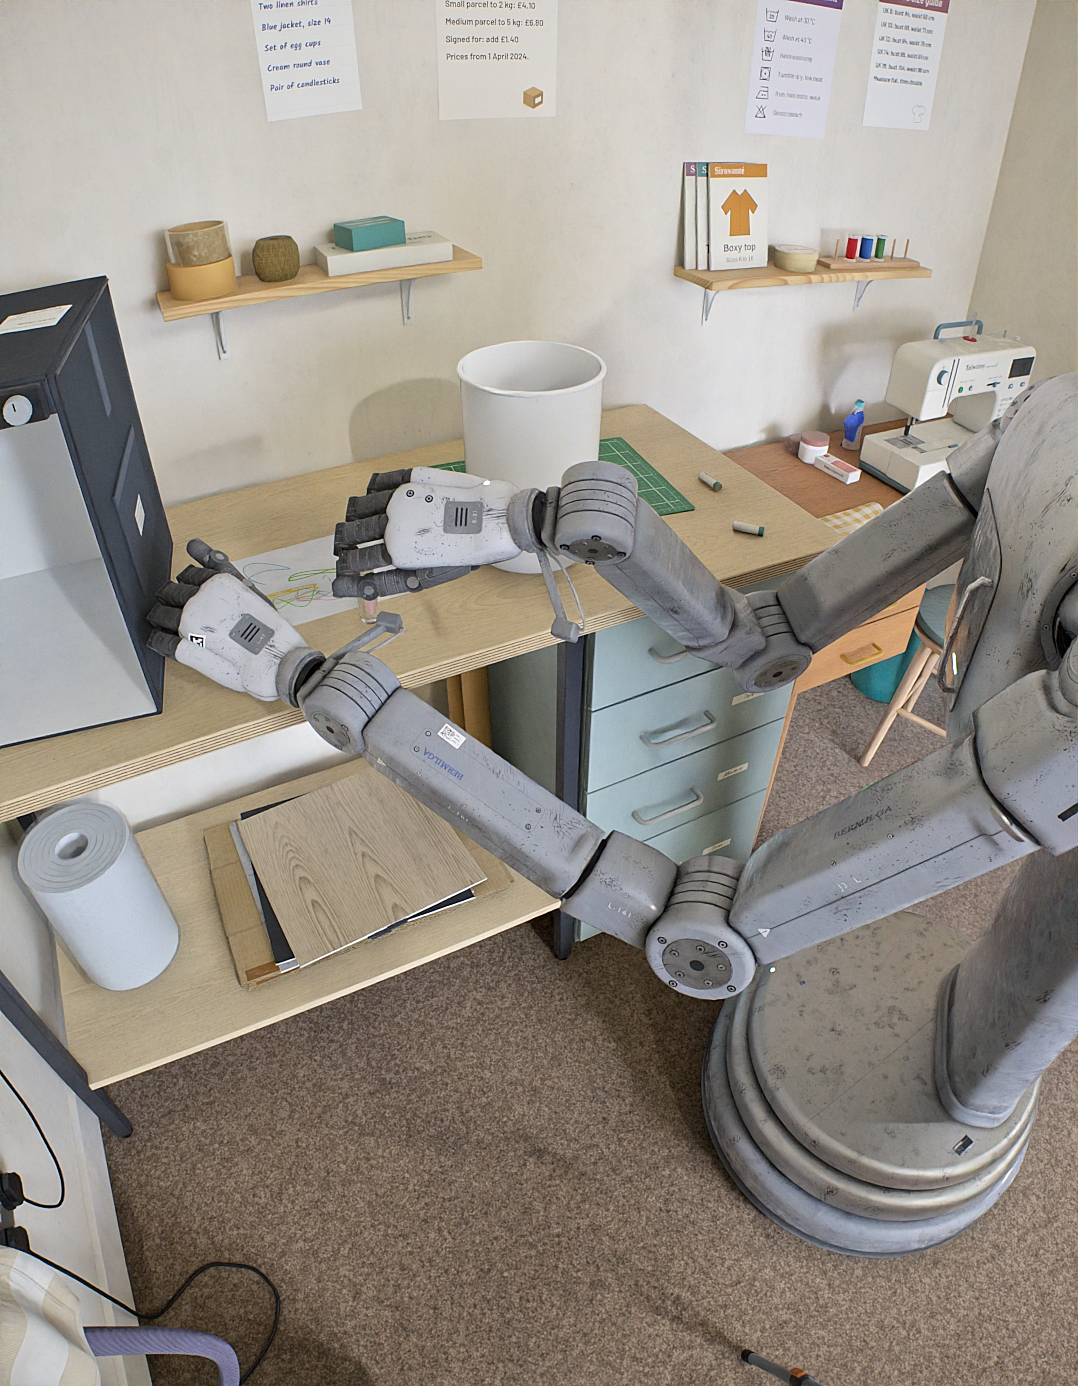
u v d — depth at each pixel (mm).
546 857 829
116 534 883
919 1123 1214
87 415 817
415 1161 1431
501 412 1040
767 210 1577
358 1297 1246
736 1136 1353
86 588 1165
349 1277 1270
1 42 871
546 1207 1376
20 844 1617
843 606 1067
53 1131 1229
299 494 1388
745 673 1136
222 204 1136
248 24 998
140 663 920
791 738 2282
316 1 1018
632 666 1275
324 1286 1256
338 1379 1147
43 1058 1191
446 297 1400
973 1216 1234
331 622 1114
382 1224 1342
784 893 737
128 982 1413
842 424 2046
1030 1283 1246
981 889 1899
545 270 1453
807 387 1917
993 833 622
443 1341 1201
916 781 683
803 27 1357
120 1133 1401
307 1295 1243
